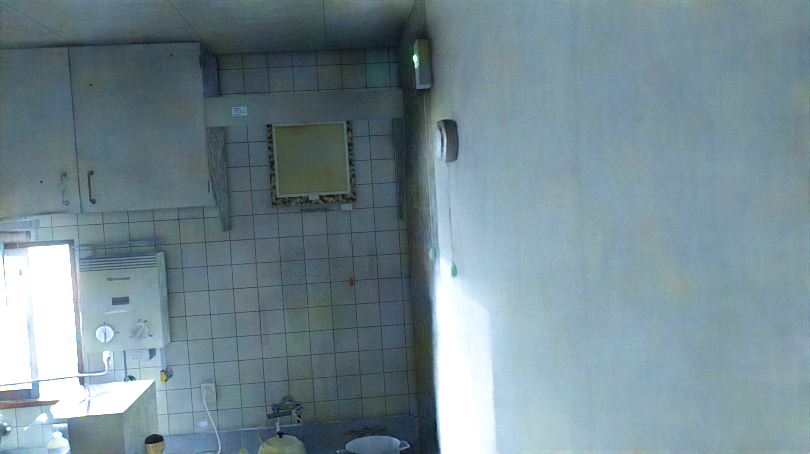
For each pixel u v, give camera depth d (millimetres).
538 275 1110
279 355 3158
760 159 512
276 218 3134
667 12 638
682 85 619
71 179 2703
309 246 3152
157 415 2970
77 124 2697
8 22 2388
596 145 830
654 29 665
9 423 3065
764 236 513
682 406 656
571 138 916
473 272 1655
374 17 2611
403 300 3198
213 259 3116
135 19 2444
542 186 1058
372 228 3174
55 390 4192
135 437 2649
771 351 514
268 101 2685
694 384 631
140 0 2224
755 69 512
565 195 954
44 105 2684
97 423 2516
